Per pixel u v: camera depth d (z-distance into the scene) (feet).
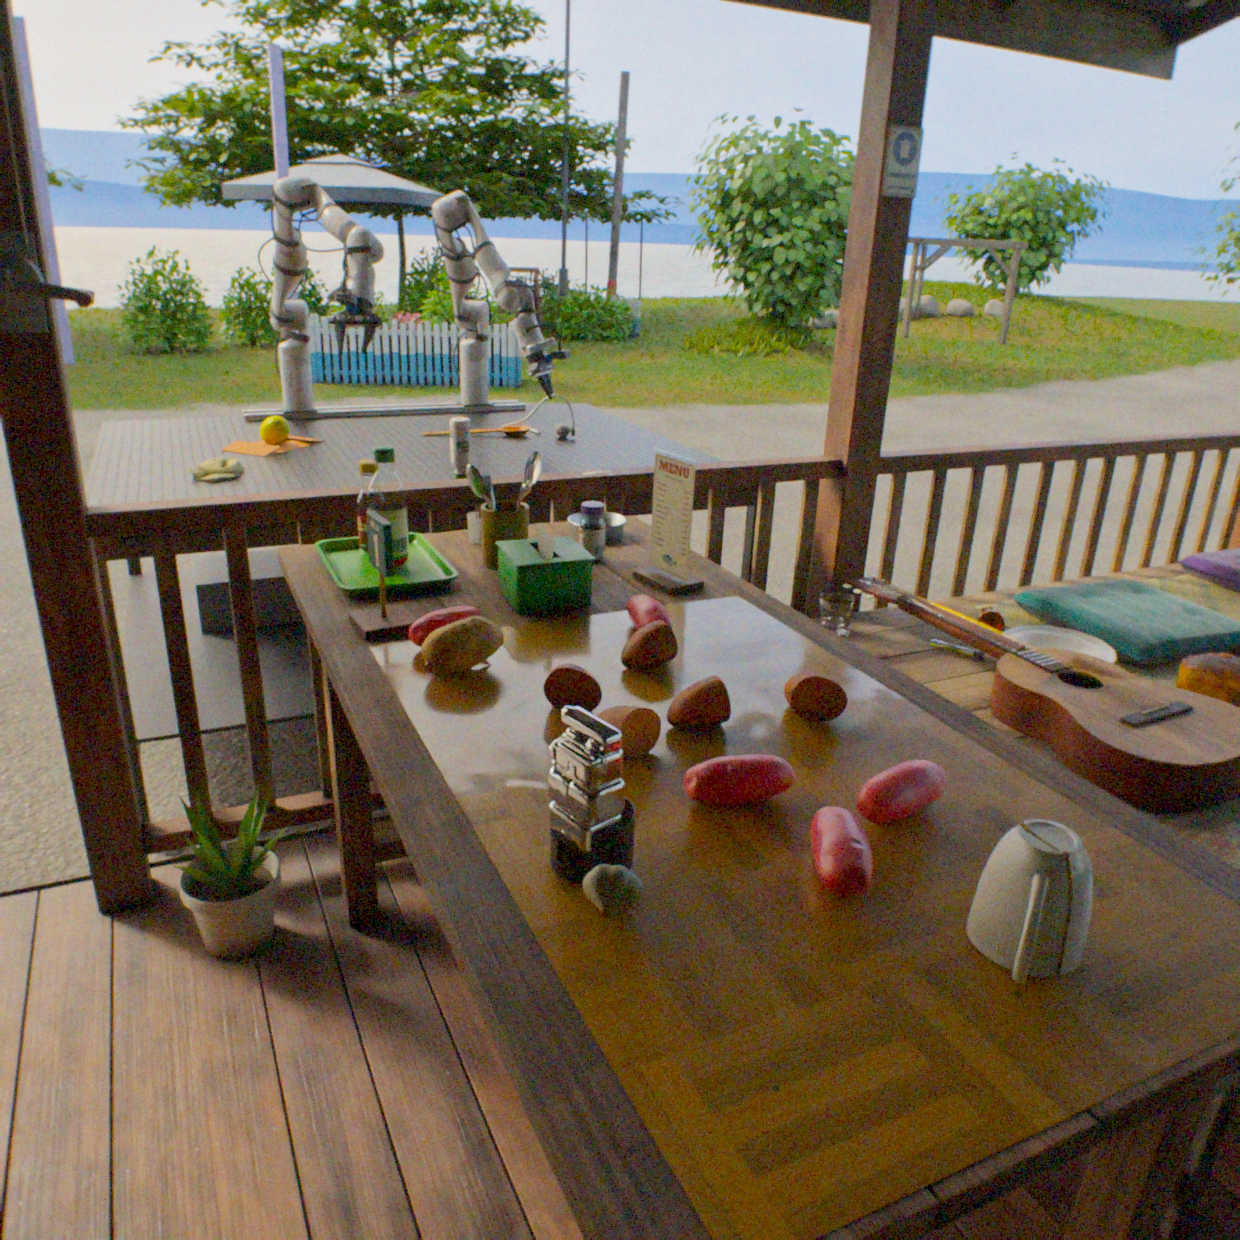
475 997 2.429
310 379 9.961
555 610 4.803
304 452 8.487
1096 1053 2.231
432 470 8.004
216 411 23.305
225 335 35.854
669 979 2.422
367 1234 4.260
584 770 2.630
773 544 14.502
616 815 2.722
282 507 5.846
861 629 7.606
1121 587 8.121
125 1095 4.888
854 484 7.587
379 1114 4.865
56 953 5.830
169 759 8.034
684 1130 2.003
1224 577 8.860
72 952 5.846
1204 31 10.887
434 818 3.058
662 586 5.114
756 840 3.007
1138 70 11.258
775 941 2.570
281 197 8.511
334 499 5.964
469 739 3.541
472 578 5.206
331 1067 5.131
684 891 2.756
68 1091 4.890
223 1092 4.943
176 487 7.210
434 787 3.229
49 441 5.129
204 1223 4.263
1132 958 2.544
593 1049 2.203
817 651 4.434
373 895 6.170
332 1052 5.227
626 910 2.668
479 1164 4.620
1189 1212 4.321
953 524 15.984
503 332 27.953
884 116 6.614
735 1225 1.806
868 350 7.196
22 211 4.637
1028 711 5.979
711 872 2.845
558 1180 1.967
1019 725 6.048
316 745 8.356
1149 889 2.831
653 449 9.140
